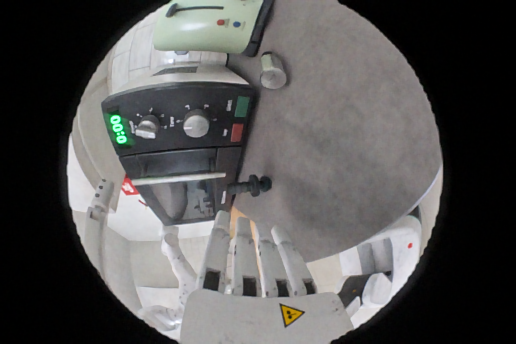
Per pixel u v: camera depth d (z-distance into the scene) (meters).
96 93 0.171
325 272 1.050
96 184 0.254
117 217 0.837
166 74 0.184
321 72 0.088
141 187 0.232
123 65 0.222
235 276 0.060
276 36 0.128
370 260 0.463
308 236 0.126
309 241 0.124
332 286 0.919
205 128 0.176
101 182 0.050
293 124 0.136
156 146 0.184
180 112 0.163
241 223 0.117
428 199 0.264
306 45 0.091
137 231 1.150
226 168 0.284
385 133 0.053
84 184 0.194
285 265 0.085
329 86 0.085
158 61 0.302
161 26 0.082
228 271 1.530
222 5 0.087
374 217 0.063
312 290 0.058
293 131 0.137
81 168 0.161
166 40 0.111
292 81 0.124
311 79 0.100
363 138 0.069
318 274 1.139
